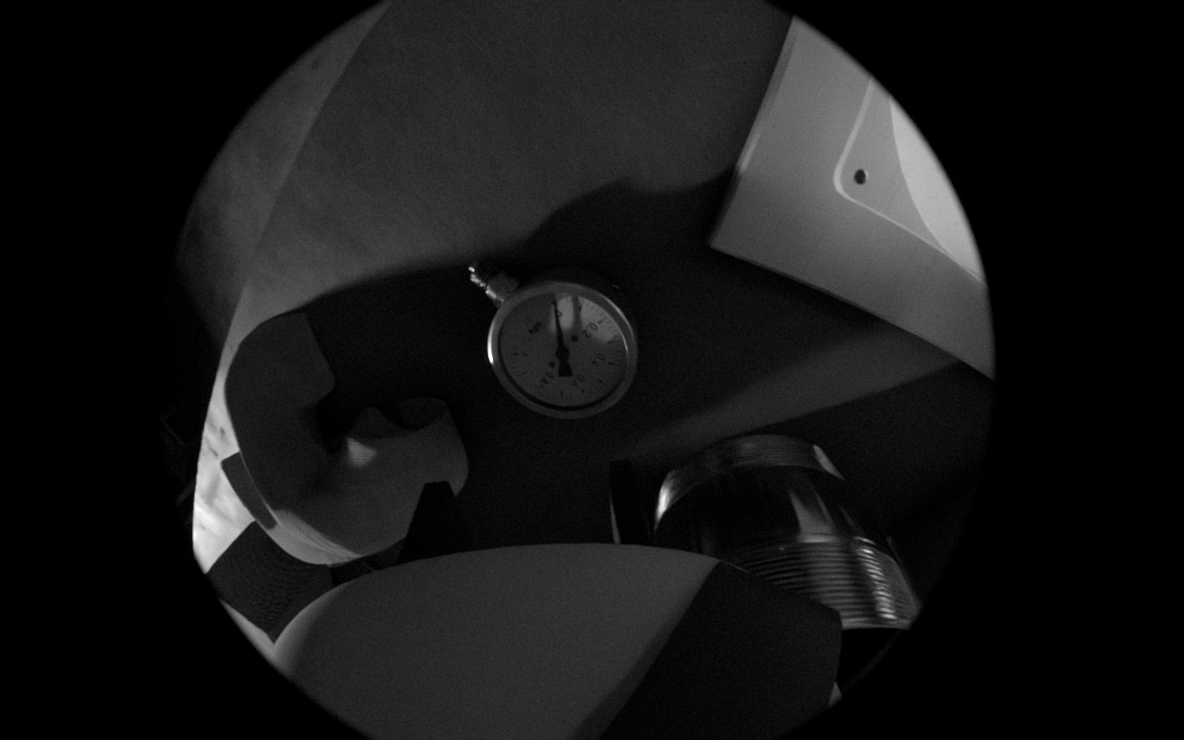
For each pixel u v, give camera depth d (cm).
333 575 33.7
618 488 6.1
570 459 21.3
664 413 18.9
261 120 91.2
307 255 17.6
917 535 19.1
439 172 14.9
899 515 19.9
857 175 11.7
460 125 13.9
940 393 16.0
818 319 15.5
